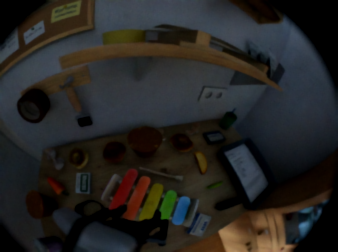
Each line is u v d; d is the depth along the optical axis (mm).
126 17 122
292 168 344
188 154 436
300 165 278
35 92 155
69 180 307
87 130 408
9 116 154
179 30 109
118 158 372
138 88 327
